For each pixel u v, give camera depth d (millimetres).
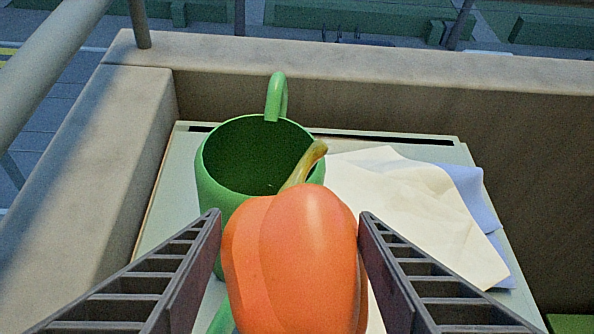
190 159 512
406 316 113
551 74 615
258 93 581
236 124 372
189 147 527
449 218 434
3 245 343
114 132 450
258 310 169
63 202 378
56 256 340
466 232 427
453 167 461
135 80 520
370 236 162
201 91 577
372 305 374
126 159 423
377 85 572
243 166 419
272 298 169
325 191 182
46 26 335
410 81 571
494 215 491
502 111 608
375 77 570
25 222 360
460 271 403
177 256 135
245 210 186
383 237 161
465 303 110
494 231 471
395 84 571
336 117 614
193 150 524
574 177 718
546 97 590
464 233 426
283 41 619
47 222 362
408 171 464
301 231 170
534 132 639
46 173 401
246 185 443
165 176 489
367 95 585
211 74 557
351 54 608
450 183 449
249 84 569
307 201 176
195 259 135
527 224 822
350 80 566
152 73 533
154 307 104
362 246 179
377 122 622
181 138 538
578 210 789
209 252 160
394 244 150
